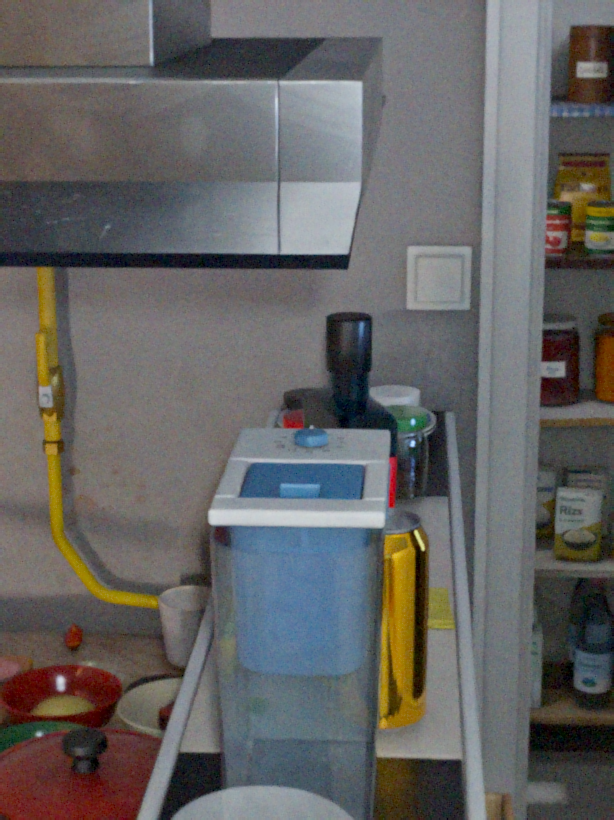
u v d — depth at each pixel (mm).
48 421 2079
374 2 1979
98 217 2069
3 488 2171
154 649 2156
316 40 1360
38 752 1510
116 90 916
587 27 3528
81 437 2145
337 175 920
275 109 913
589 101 3566
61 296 2099
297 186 923
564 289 3887
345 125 913
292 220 2054
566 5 3720
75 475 2159
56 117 922
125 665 2108
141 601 2145
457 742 1212
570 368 3732
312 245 2060
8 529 2185
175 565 2183
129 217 2067
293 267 2069
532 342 2072
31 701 1936
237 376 2110
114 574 2192
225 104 914
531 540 2188
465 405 2100
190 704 1278
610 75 3563
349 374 1533
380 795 1135
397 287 2067
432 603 1459
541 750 3888
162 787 1147
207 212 2058
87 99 919
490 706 2191
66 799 1425
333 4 1983
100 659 2126
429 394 2100
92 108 920
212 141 920
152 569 2186
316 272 2069
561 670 4081
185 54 1166
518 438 2093
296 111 913
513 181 2010
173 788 1146
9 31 1028
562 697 3932
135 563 2186
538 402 2139
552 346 3711
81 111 921
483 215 2019
